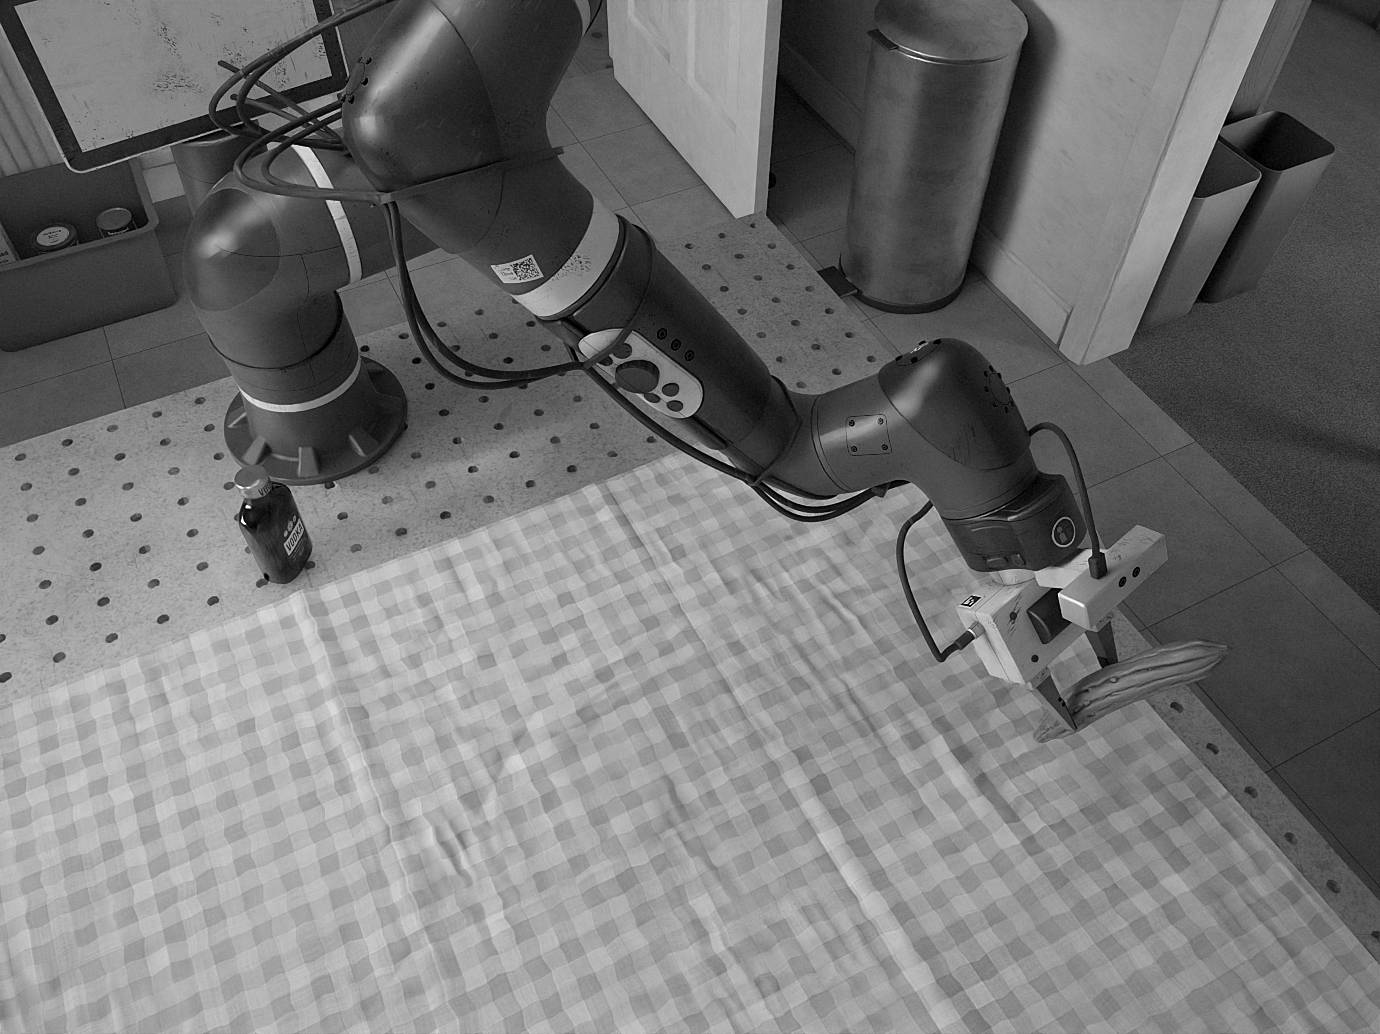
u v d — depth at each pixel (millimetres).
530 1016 918
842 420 872
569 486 1270
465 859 999
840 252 2651
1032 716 1093
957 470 840
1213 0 1801
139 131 968
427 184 662
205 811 1025
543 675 1117
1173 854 1008
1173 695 1110
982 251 2578
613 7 2930
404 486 1268
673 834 1015
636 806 1032
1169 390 2375
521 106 682
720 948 953
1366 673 1949
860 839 1013
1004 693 1108
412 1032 909
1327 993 934
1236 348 2458
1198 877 995
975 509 851
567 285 736
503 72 668
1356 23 3339
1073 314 2367
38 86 900
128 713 1086
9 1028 909
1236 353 2448
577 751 1065
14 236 2512
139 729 1076
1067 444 804
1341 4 3409
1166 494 2197
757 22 2284
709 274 1502
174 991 927
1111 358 2435
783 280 1496
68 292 2365
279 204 986
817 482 901
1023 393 2366
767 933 961
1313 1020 921
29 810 1024
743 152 2549
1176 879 994
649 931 961
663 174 2838
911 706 1098
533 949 951
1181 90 1921
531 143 693
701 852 1005
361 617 1157
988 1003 927
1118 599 809
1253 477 2226
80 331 2449
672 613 1164
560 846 1007
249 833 1012
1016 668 884
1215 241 2337
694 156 2802
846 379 1381
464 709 1092
